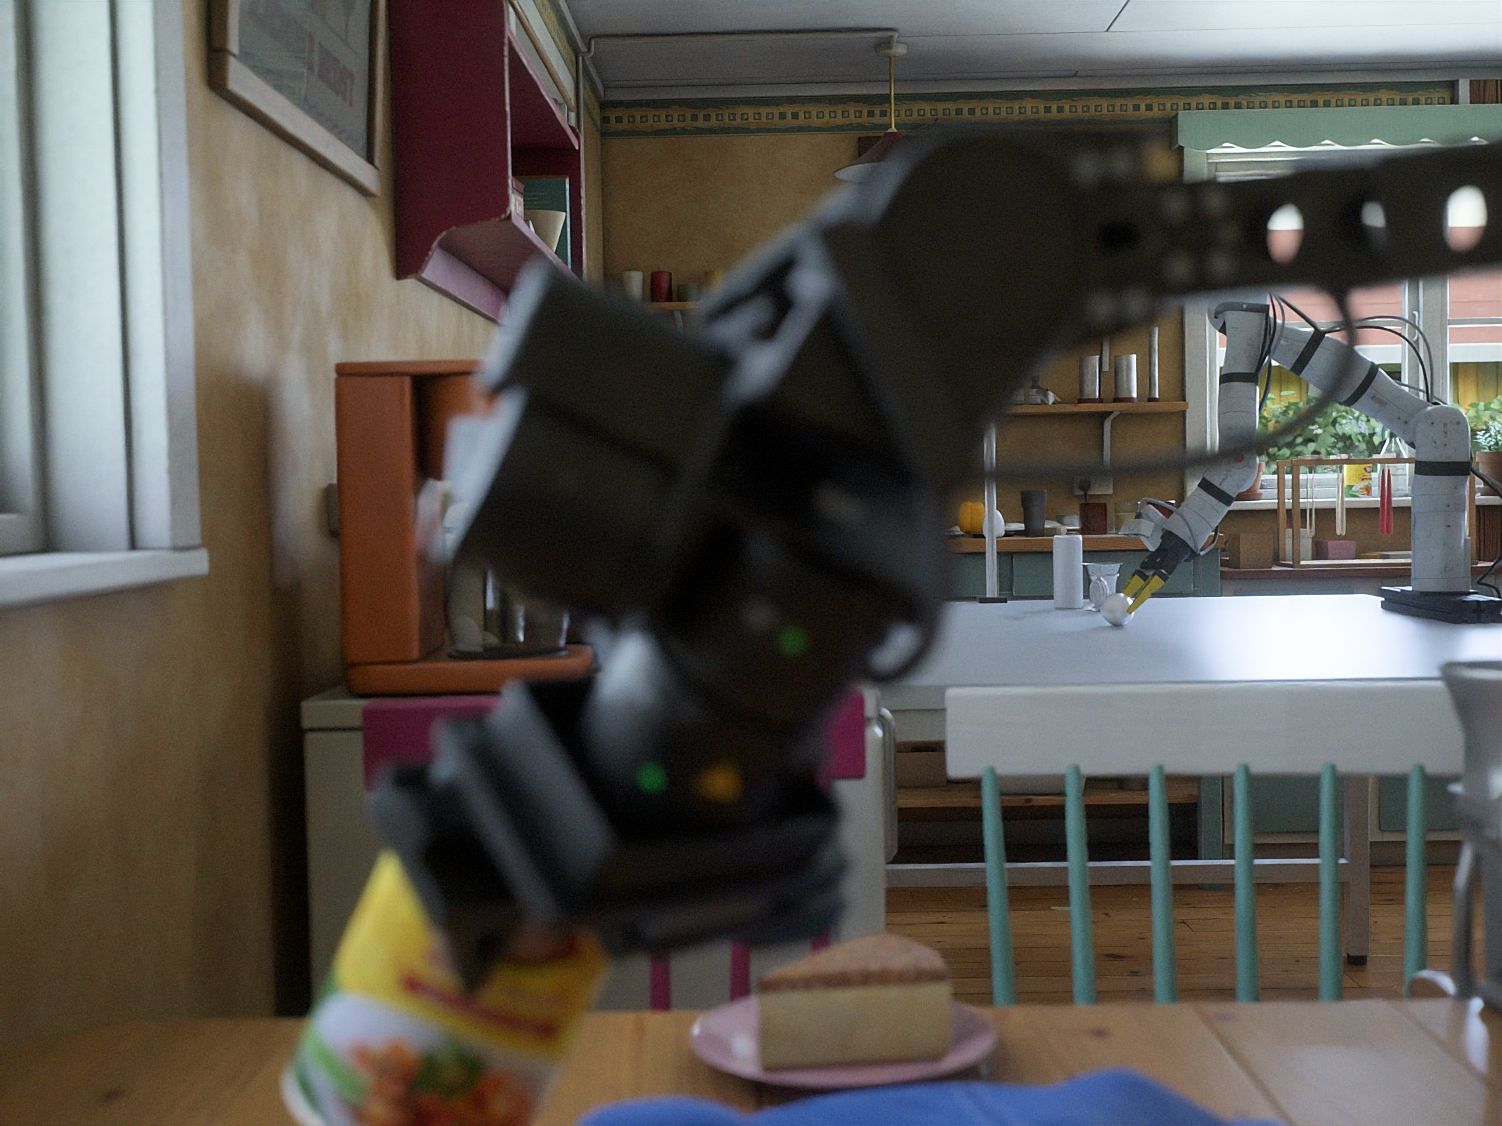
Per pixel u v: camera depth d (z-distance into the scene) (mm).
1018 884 3701
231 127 1573
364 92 2031
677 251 4926
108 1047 966
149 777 1340
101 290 1297
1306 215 446
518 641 1993
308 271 1823
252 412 1620
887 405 388
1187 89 4884
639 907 436
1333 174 447
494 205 2236
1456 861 4618
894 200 395
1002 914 1404
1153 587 2985
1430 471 3070
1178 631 2902
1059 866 3698
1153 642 2717
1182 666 2364
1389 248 450
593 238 4672
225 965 1512
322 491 1862
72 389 1301
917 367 390
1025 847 4936
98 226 1295
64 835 1181
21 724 1117
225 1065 931
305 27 1778
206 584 1481
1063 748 1416
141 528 1313
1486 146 498
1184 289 440
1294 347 3131
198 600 1460
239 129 1597
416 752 1412
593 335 396
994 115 4895
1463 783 1013
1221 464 407
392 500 1636
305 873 1768
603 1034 968
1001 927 1402
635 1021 991
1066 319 405
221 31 1507
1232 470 3015
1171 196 436
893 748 2135
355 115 1994
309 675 1797
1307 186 446
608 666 476
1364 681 2197
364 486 1635
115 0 1295
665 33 4323
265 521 1654
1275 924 4037
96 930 1232
